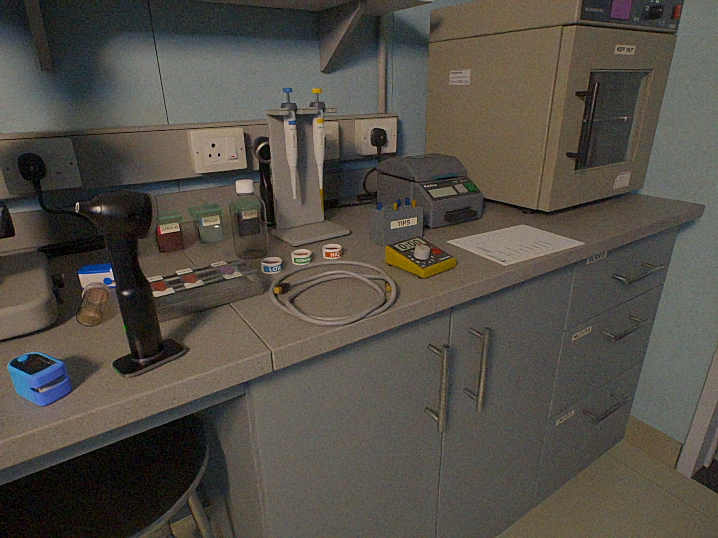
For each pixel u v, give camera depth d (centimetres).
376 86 120.4
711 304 122.9
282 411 59.9
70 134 82.1
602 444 130.7
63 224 88.8
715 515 125.6
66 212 81.2
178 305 58.2
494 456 96.5
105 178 87.4
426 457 82.2
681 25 114.9
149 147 90.0
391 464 77.0
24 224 85.2
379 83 118.3
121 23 85.4
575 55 86.2
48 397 42.5
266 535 68.2
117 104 89.1
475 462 92.8
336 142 108.9
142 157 89.8
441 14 109.7
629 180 112.4
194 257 80.3
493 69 100.6
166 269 75.1
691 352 129.8
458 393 81.6
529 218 100.0
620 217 99.5
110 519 64.9
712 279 121.4
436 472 85.7
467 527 99.7
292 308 57.8
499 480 101.3
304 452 64.5
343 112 117.3
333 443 67.3
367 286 67.2
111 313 60.4
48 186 79.7
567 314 95.4
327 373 62.3
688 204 109.0
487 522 104.5
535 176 97.6
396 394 72.0
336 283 68.4
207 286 67.3
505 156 103.0
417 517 86.8
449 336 75.5
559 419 108.9
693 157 119.0
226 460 82.3
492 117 103.7
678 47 116.5
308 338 53.6
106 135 85.3
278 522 66.0
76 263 78.5
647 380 142.4
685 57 115.7
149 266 76.6
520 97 96.5
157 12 88.1
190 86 95.3
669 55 104.8
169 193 98.5
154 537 122.4
